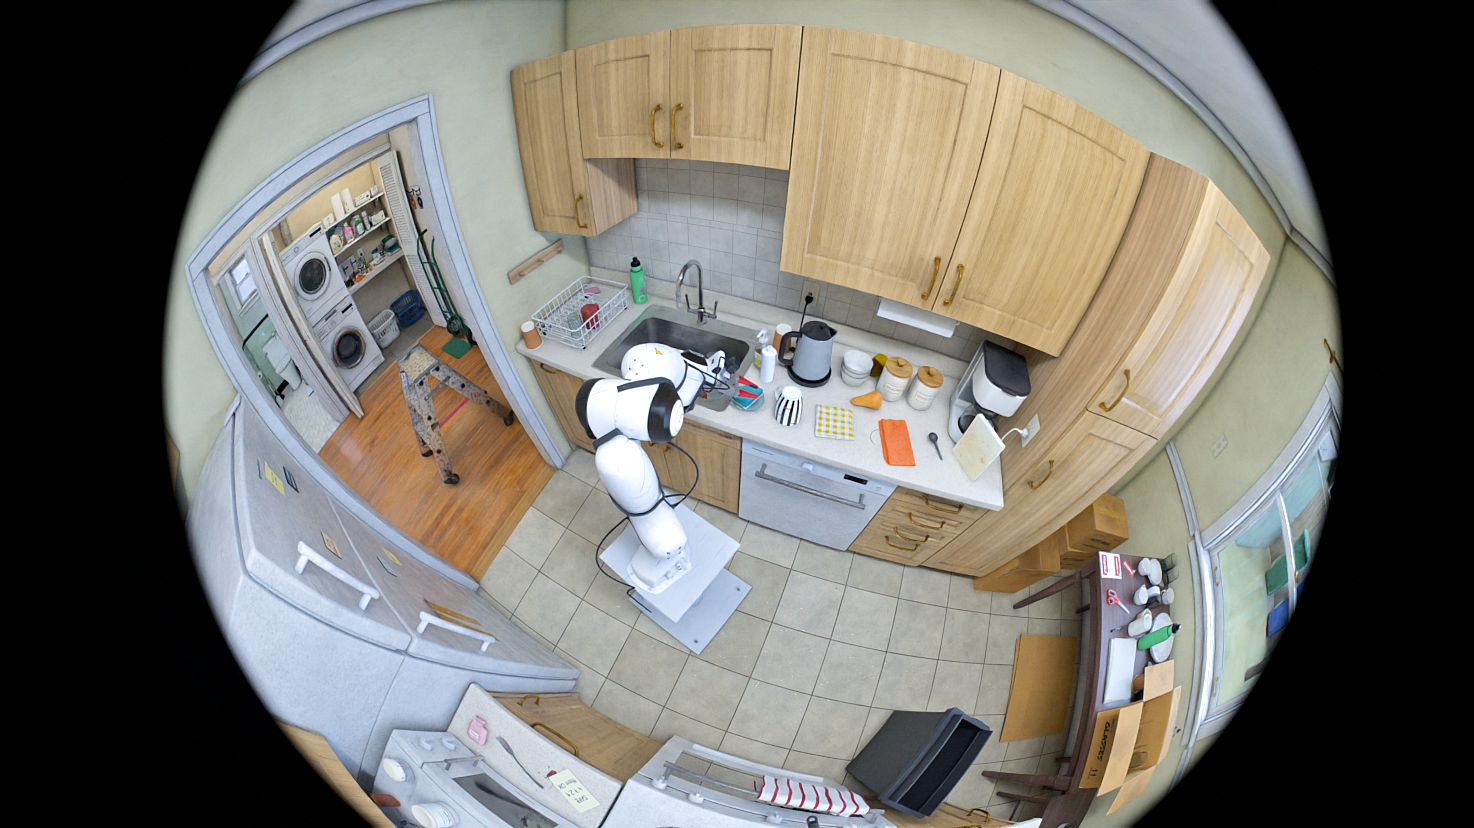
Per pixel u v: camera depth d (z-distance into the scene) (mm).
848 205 931
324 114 280
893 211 894
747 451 1369
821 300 1529
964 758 613
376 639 296
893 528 1424
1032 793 507
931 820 427
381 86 427
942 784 554
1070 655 1134
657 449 1669
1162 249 442
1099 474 829
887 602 1588
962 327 1350
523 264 1391
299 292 1338
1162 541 930
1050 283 814
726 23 875
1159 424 617
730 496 1724
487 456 2038
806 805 472
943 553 1451
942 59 568
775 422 1285
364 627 276
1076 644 1174
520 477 1969
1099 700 498
